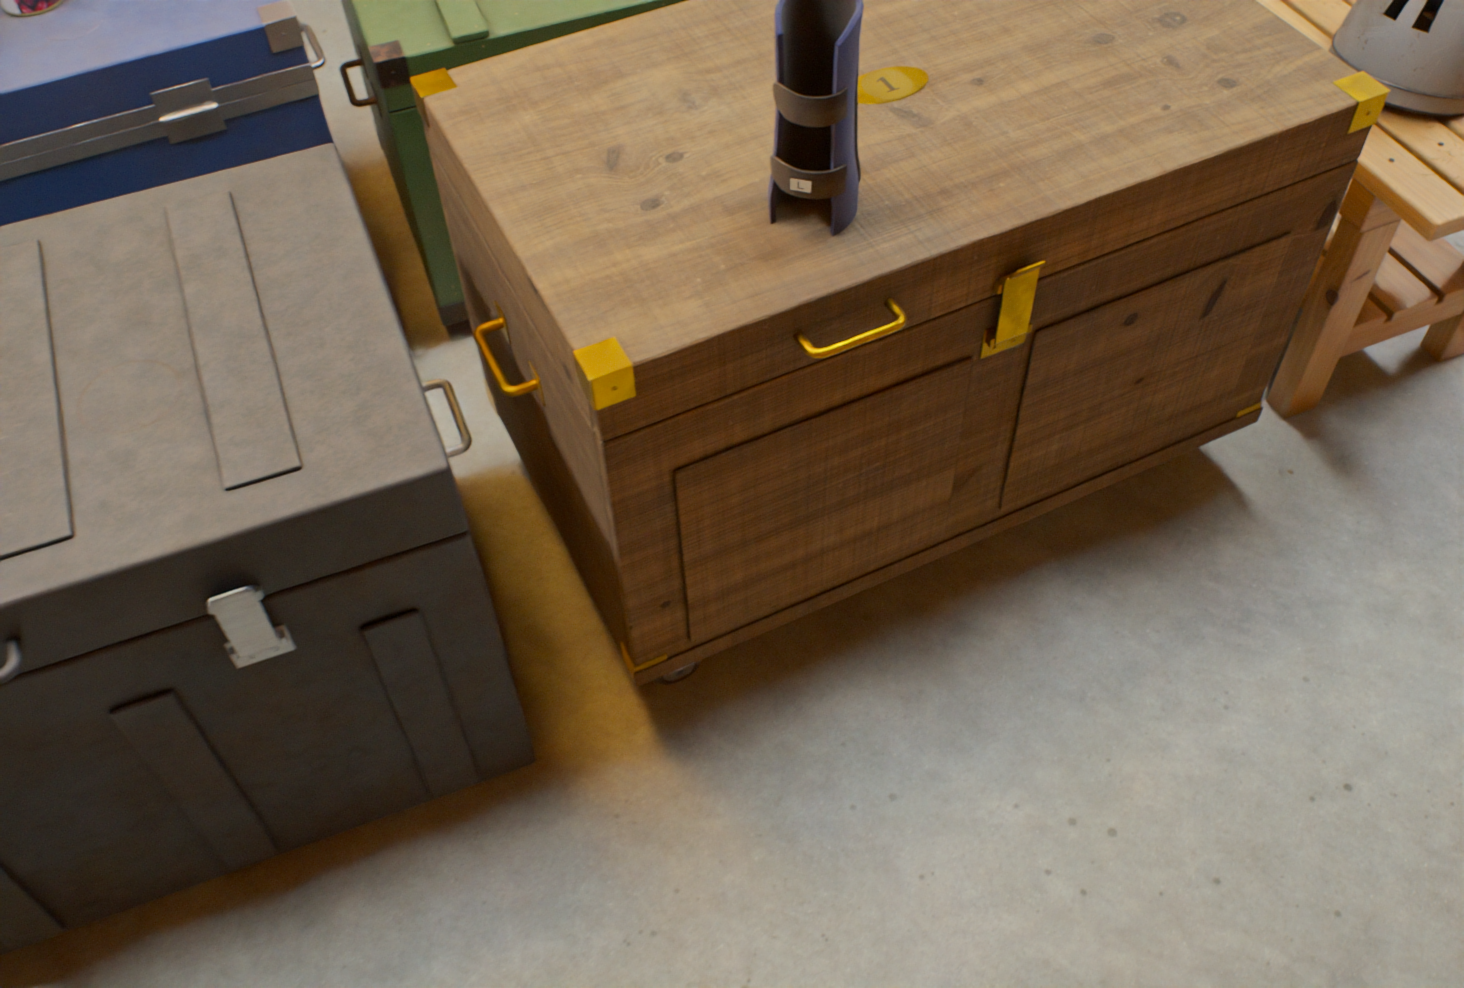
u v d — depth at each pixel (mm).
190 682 1296
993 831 1610
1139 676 1738
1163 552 1861
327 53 2717
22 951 1559
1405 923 1523
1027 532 1891
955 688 1736
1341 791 1627
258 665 1316
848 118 1245
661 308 1269
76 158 1674
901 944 1528
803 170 1261
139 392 1287
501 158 1424
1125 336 1544
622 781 1669
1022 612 1807
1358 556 1846
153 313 1357
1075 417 1621
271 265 1397
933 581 1844
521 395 1632
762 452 1393
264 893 1593
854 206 1328
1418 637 1761
